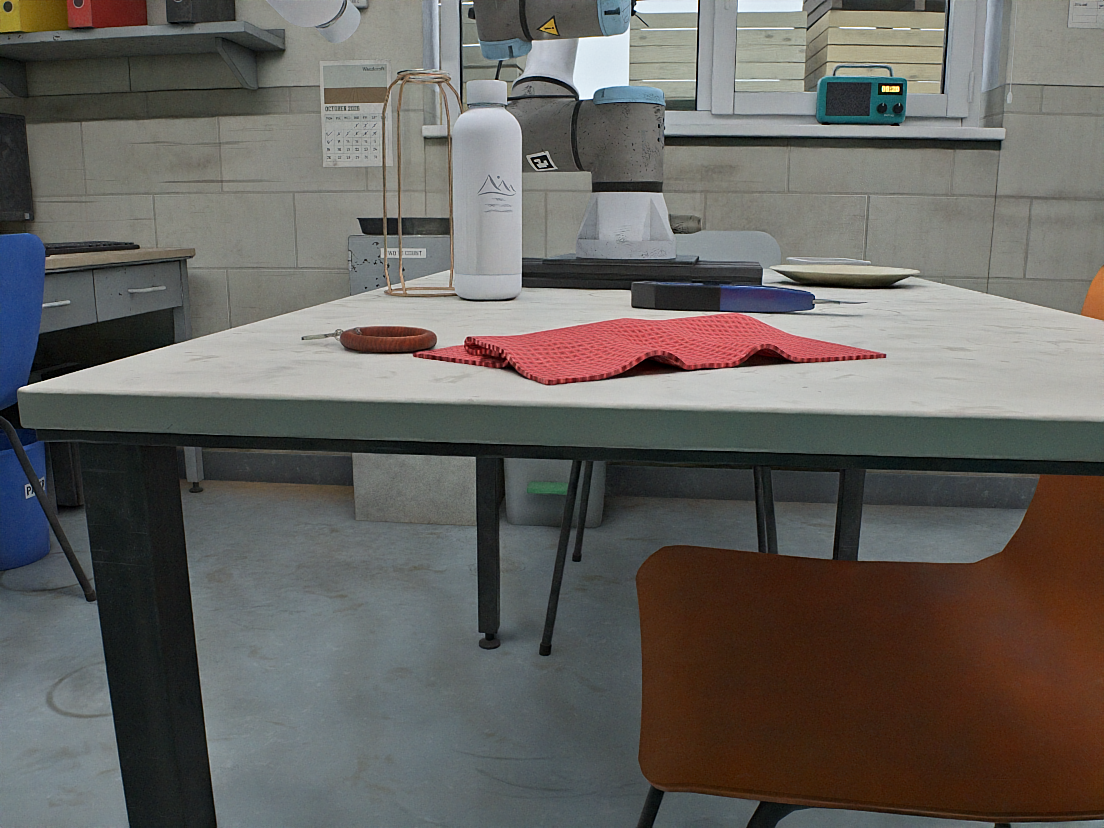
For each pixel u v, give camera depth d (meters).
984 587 0.903
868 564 0.970
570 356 0.506
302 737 1.404
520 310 0.817
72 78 2.559
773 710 0.674
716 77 2.435
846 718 0.669
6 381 1.680
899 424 0.398
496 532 1.657
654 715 0.683
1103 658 0.725
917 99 2.391
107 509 0.467
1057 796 0.568
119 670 0.489
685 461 0.417
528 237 2.523
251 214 2.592
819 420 0.401
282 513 2.481
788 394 0.433
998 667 0.754
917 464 0.406
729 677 0.723
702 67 2.453
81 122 2.585
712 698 0.686
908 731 0.655
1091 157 2.315
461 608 1.886
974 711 0.685
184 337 2.556
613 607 1.896
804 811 1.229
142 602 0.477
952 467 0.404
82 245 2.257
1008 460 0.401
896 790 0.574
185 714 0.509
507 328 0.684
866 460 0.408
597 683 1.582
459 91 2.555
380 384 0.453
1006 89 2.303
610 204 1.066
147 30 2.240
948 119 2.413
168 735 0.494
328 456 2.727
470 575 2.062
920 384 0.462
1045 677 0.731
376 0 2.424
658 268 1.043
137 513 0.466
